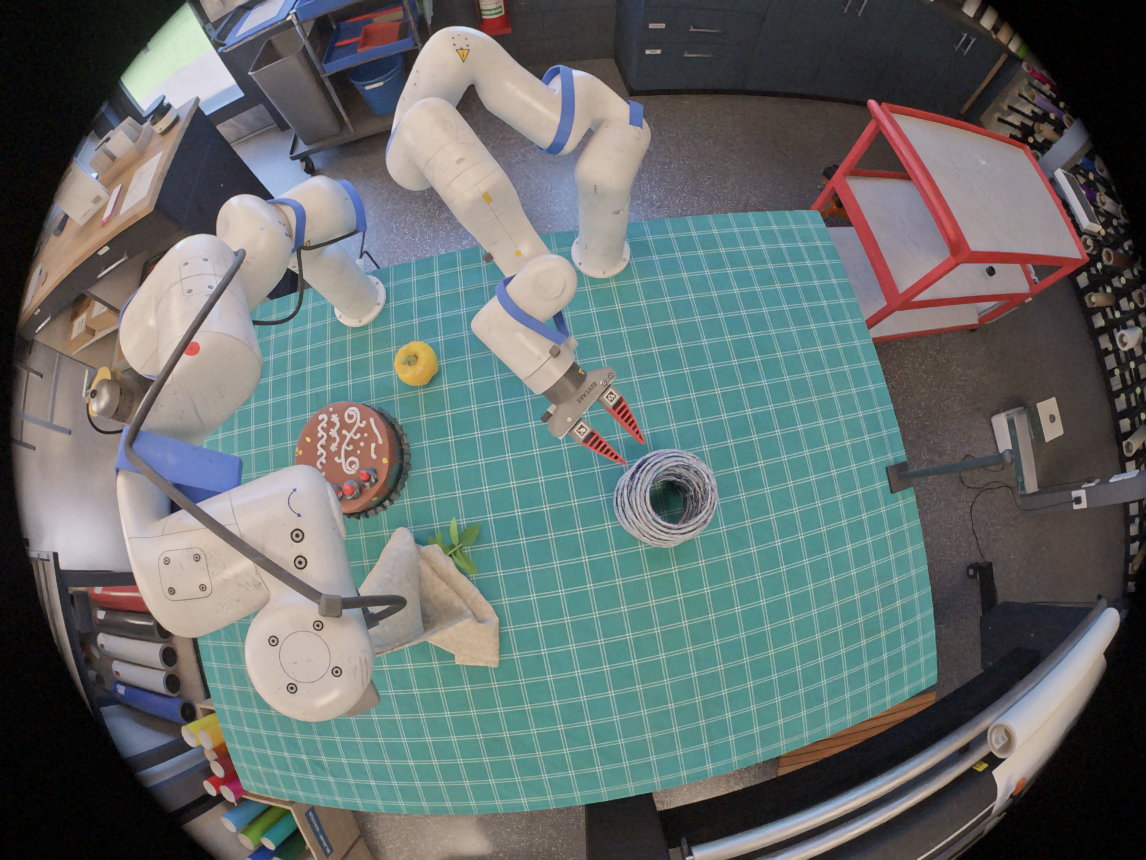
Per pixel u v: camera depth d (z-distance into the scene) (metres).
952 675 1.398
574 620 0.753
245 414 0.826
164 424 0.212
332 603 0.193
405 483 0.802
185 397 0.226
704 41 1.644
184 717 1.063
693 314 0.886
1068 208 1.713
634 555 0.780
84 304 1.203
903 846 0.462
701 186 1.892
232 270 0.243
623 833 0.821
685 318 0.884
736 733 0.702
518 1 1.656
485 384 0.847
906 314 1.529
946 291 1.179
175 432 0.225
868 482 0.813
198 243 0.269
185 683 1.178
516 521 0.791
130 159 0.815
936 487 1.592
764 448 0.827
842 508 0.801
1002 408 1.680
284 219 0.483
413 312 0.880
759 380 0.857
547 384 0.564
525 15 1.750
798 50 1.678
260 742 0.661
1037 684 0.565
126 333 0.252
